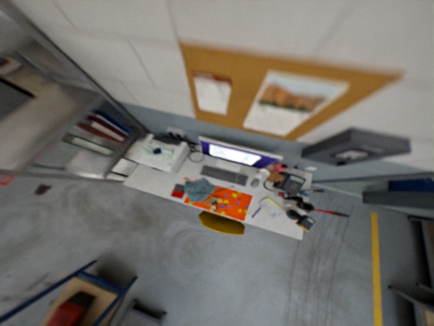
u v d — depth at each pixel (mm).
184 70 453
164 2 290
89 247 1482
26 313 1263
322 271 1369
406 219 1563
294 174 1074
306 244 1470
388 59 278
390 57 274
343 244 1466
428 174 635
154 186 1046
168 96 627
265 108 505
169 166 909
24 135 609
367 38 256
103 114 880
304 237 1498
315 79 348
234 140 912
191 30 328
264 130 658
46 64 653
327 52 295
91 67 578
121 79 601
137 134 1117
